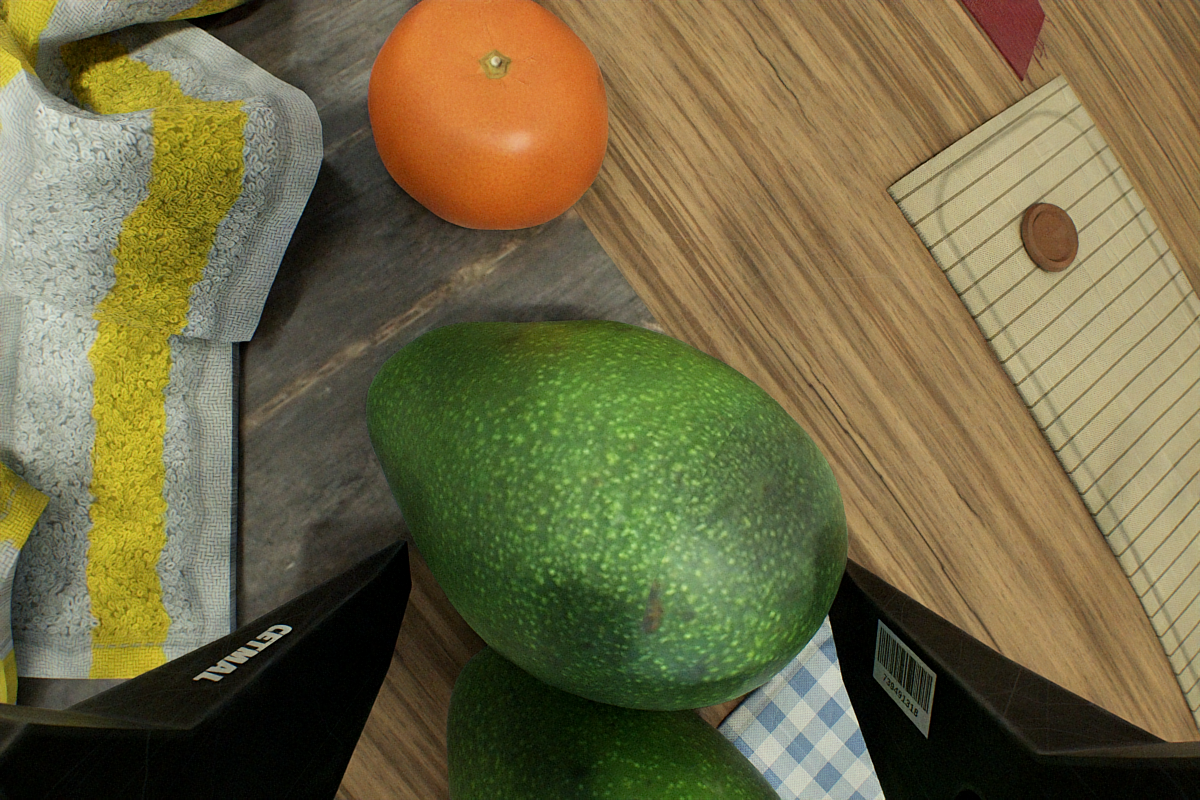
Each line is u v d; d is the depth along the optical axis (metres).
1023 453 0.192
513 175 0.136
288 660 0.084
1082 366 0.198
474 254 0.164
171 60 0.148
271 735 0.080
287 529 0.150
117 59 0.146
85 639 0.135
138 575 0.138
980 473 0.189
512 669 0.131
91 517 0.137
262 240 0.137
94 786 0.053
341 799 0.148
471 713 0.127
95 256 0.121
